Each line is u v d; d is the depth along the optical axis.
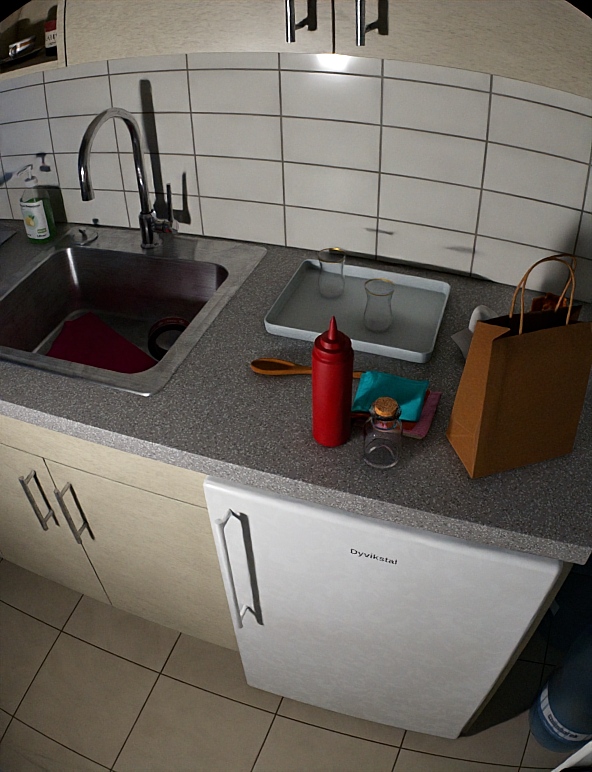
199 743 1.424
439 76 0.998
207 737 1.438
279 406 0.988
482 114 1.019
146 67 1.157
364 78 1.049
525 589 0.873
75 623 1.680
